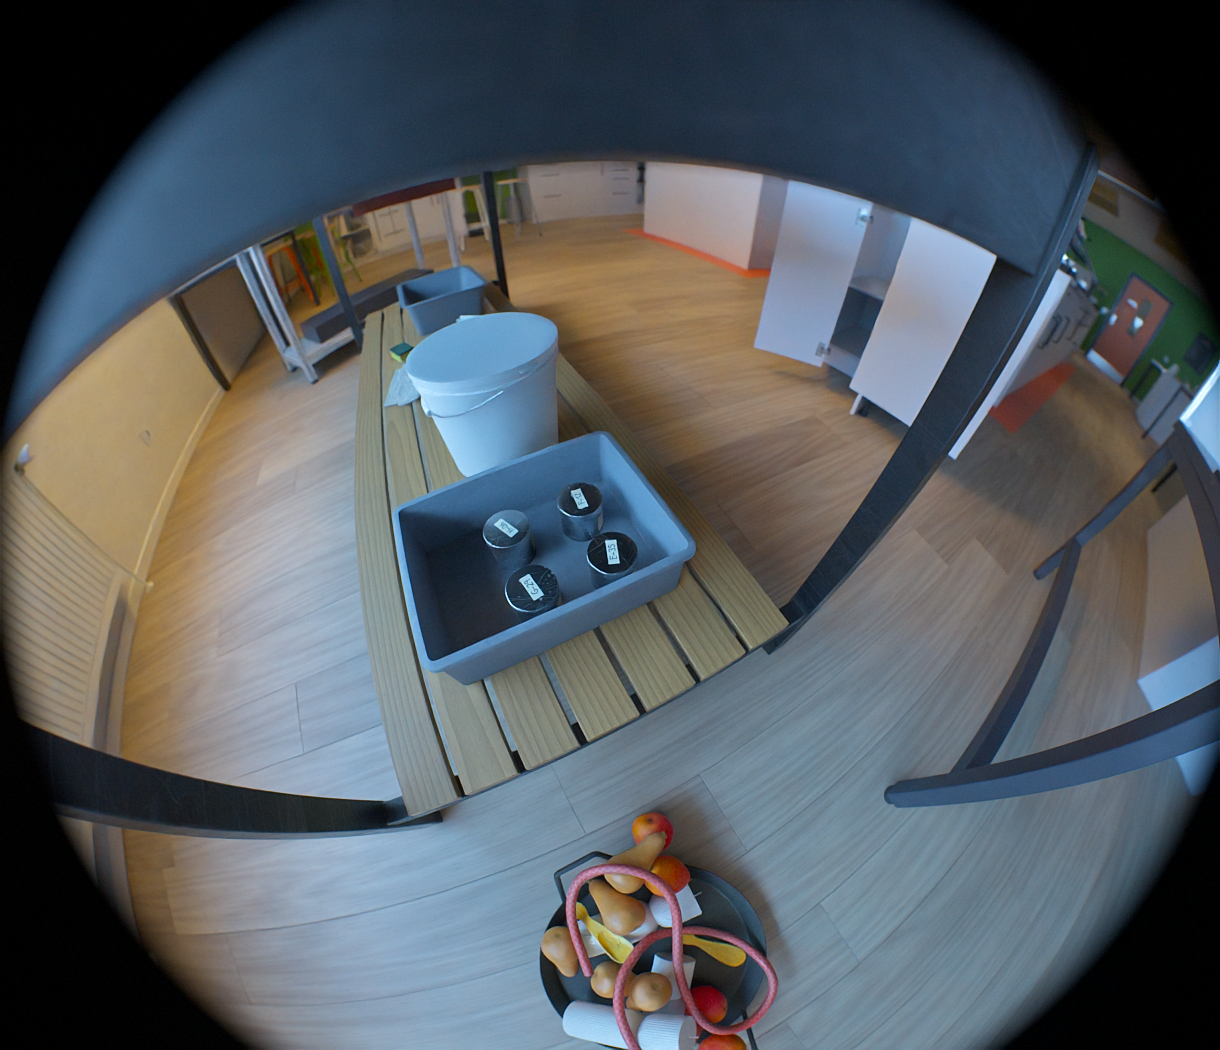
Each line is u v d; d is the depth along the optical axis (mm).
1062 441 1496
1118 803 409
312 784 574
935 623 826
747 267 2546
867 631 821
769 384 1448
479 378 533
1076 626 780
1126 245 1969
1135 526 1092
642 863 474
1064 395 2031
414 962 392
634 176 3896
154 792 114
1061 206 100
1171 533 807
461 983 381
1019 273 163
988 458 1275
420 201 3142
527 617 531
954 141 58
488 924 464
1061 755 252
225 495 1075
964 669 744
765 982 394
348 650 767
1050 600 628
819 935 440
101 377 612
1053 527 1047
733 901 496
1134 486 505
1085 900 287
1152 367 2385
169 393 1096
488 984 388
